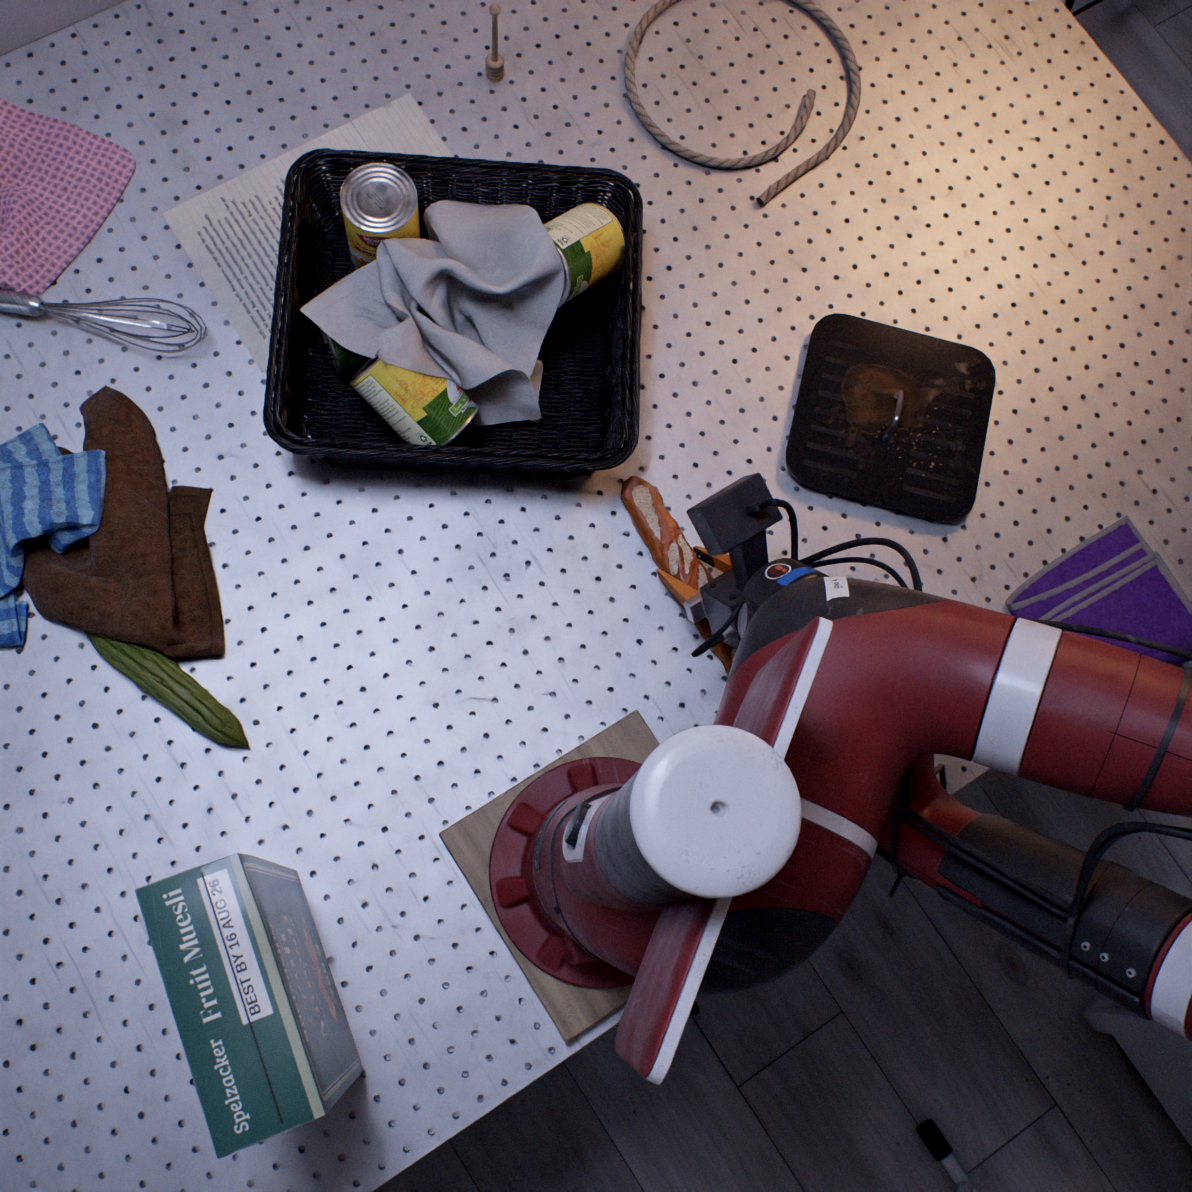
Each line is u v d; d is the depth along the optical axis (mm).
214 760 1204
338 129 1379
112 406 1254
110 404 1256
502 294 1254
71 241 1317
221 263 1328
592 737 1223
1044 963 1958
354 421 1288
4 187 1323
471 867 1183
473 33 1424
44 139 1342
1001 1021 1931
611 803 752
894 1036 1912
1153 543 1344
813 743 848
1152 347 1402
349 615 1249
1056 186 1442
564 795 1197
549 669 1254
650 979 698
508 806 1199
